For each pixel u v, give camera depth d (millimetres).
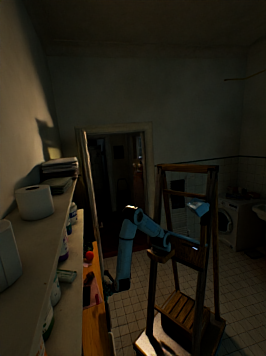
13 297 277
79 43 2198
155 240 1245
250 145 2975
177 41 2366
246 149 3059
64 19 1798
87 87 2403
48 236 460
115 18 1838
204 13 1893
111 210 5174
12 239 307
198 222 3324
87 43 2212
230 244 2949
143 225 1019
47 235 466
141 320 1926
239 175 3263
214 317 1725
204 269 1209
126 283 931
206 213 1105
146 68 2527
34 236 466
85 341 903
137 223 954
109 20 1860
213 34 2291
